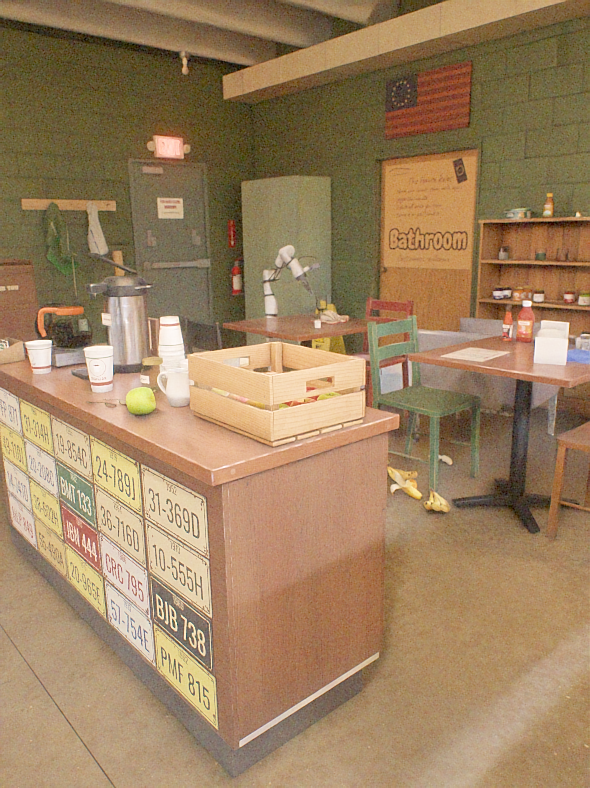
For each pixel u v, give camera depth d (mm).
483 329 4168
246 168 7140
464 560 2550
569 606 2224
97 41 5815
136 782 1530
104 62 5891
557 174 4619
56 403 1936
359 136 5965
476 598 2283
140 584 1754
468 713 1735
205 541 1430
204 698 1574
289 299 6431
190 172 6695
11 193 5565
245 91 6486
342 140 6133
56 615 2216
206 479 1325
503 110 4849
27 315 5316
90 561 2029
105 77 5922
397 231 5909
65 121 5757
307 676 1638
